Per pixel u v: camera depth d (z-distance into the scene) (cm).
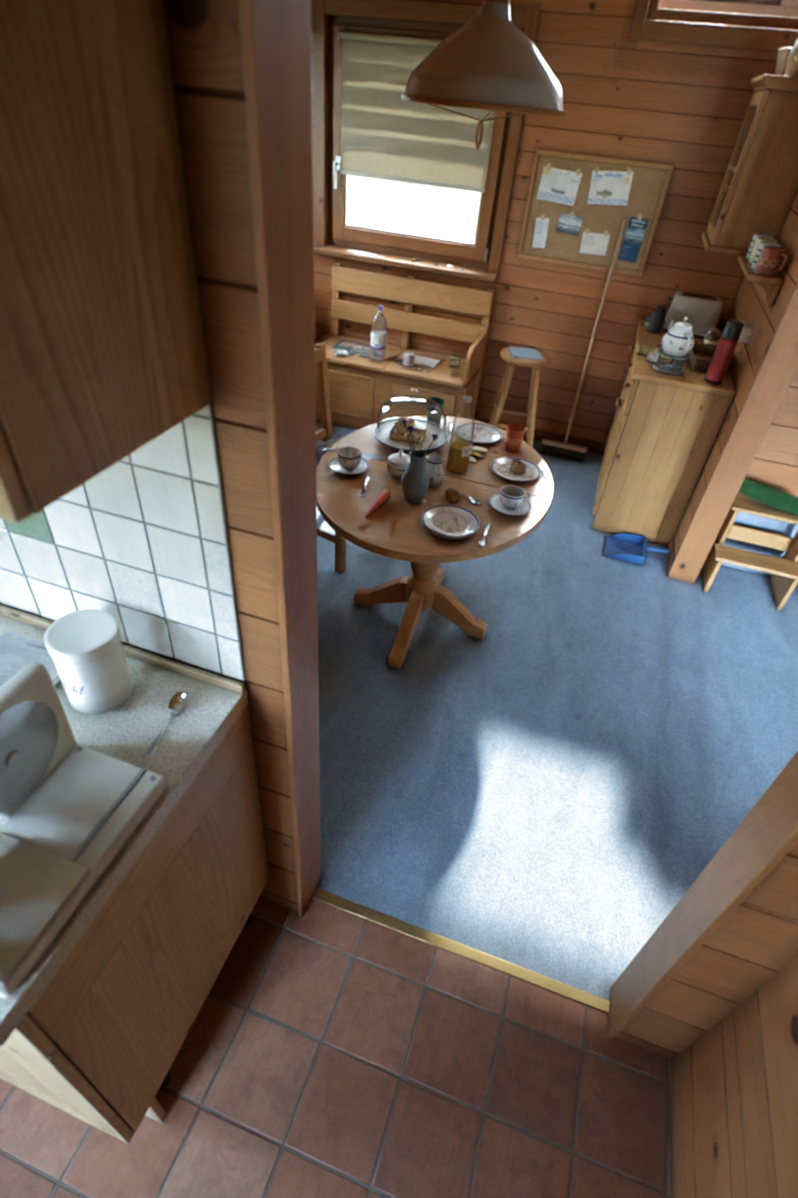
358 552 310.0
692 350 300.0
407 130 349.4
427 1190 132.5
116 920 94.8
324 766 212.0
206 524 95.5
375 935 171.4
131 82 57.0
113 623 107.1
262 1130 137.9
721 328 355.7
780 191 274.1
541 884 186.0
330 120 361.4
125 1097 115.2
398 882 183.1
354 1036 152.9
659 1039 149.6
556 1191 133.9
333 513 202.4
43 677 90.8
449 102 146.2
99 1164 131.7
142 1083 121.1
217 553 98.5
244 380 79.4
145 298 66.0
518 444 245.0
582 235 349.8
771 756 230.4
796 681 262.6
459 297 385.8
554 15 301.5
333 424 422.8
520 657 260.8
